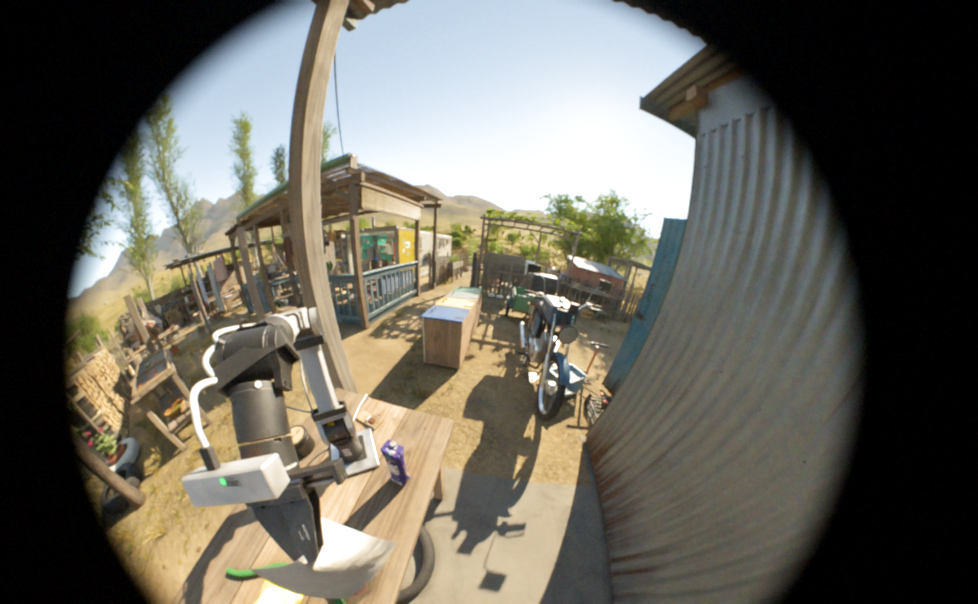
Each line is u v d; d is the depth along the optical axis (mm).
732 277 306
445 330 1951
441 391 1881
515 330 3325
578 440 1431
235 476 58
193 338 2200
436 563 678
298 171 298
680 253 581
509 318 3831
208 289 3816
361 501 381
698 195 364
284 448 119
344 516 336
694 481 376
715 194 266
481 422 1587
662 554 333
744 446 216
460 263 7200
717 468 296
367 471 457
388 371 2074
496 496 1047
